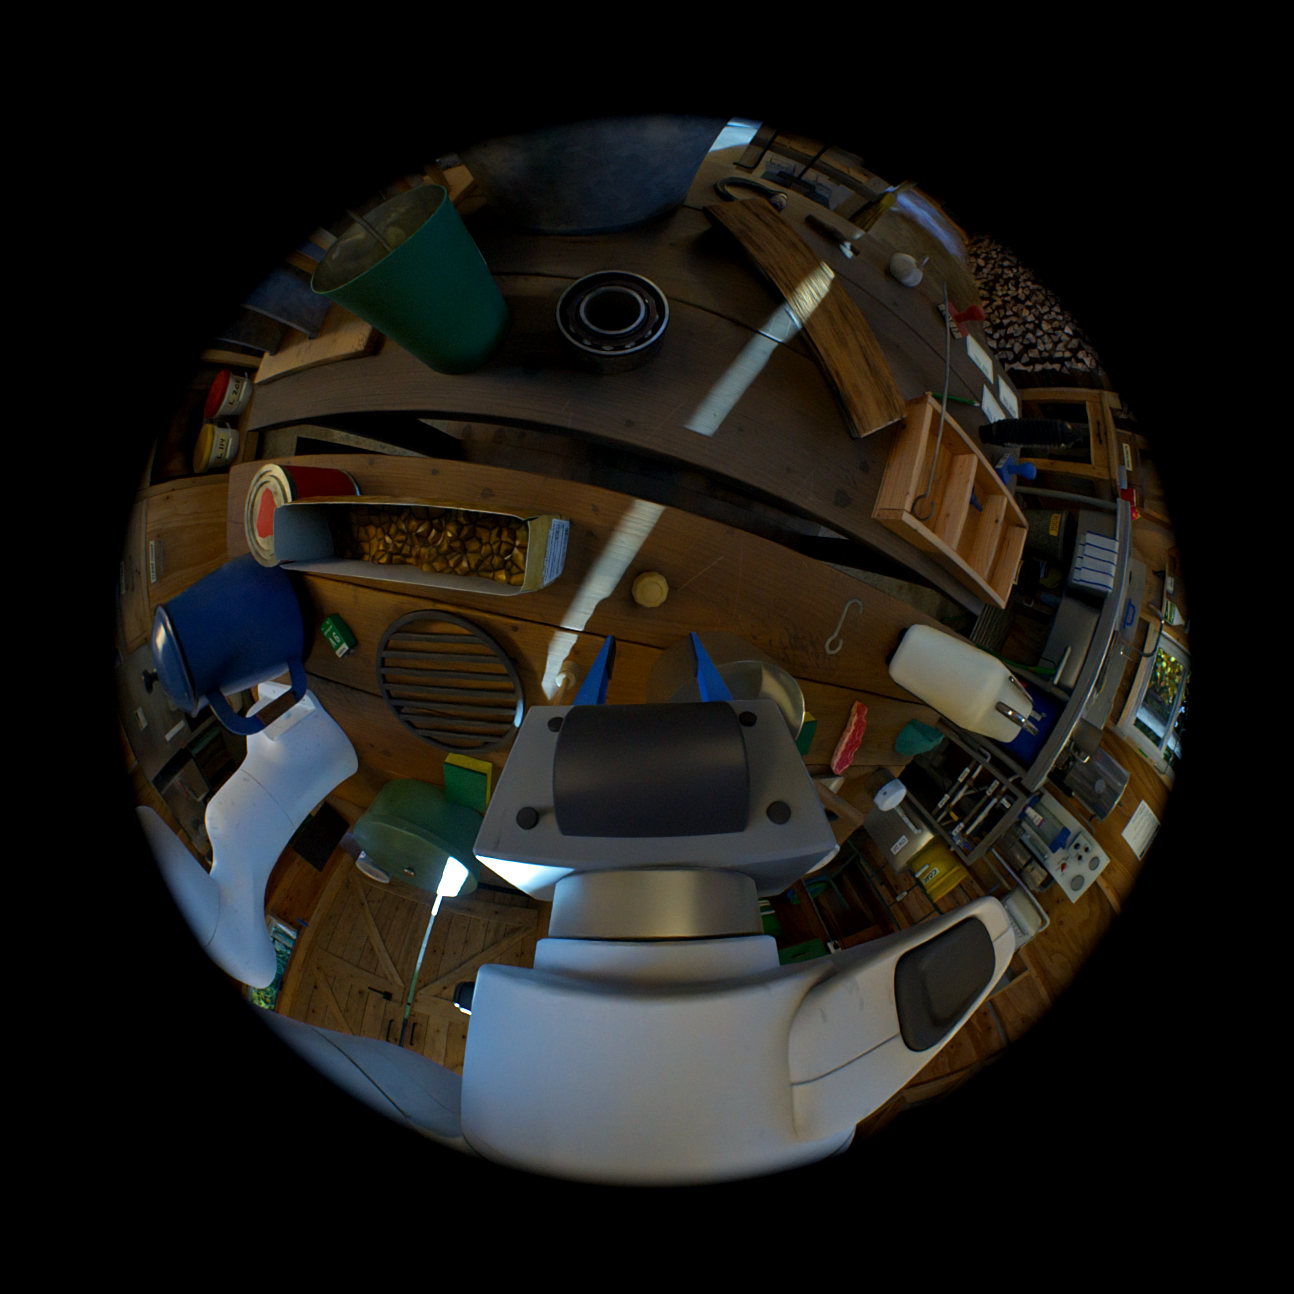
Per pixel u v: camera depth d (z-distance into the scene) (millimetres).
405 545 178
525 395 214
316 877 1058
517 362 198
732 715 74
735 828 63
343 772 287
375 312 74
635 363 200
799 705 251
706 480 768
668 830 63
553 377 210
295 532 127
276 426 154
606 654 167
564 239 136
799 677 344
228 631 119
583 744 68
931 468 265
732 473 266
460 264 79
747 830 64
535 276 156
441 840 287
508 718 312
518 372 203
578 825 63
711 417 242
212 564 410
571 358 200
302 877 978
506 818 67
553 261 150
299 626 209
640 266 164
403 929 1148
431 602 252
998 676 190
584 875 58
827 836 60
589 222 117
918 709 401
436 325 116
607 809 62
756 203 94
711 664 155
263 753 180
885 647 337
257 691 247
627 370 209
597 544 252
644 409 233
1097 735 365
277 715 164
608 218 115
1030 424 151
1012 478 279
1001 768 1086
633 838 64
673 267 167
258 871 103
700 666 154
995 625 1095
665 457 265
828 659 331
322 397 157
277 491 113
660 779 63
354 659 260
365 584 232
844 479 276
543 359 201
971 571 286
